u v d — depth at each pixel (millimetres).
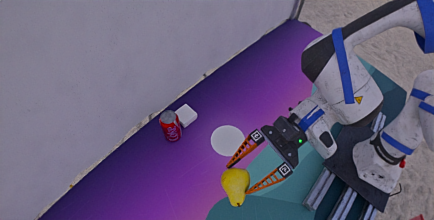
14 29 254
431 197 1358
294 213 607
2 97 302
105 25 413
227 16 719
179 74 755
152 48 557
